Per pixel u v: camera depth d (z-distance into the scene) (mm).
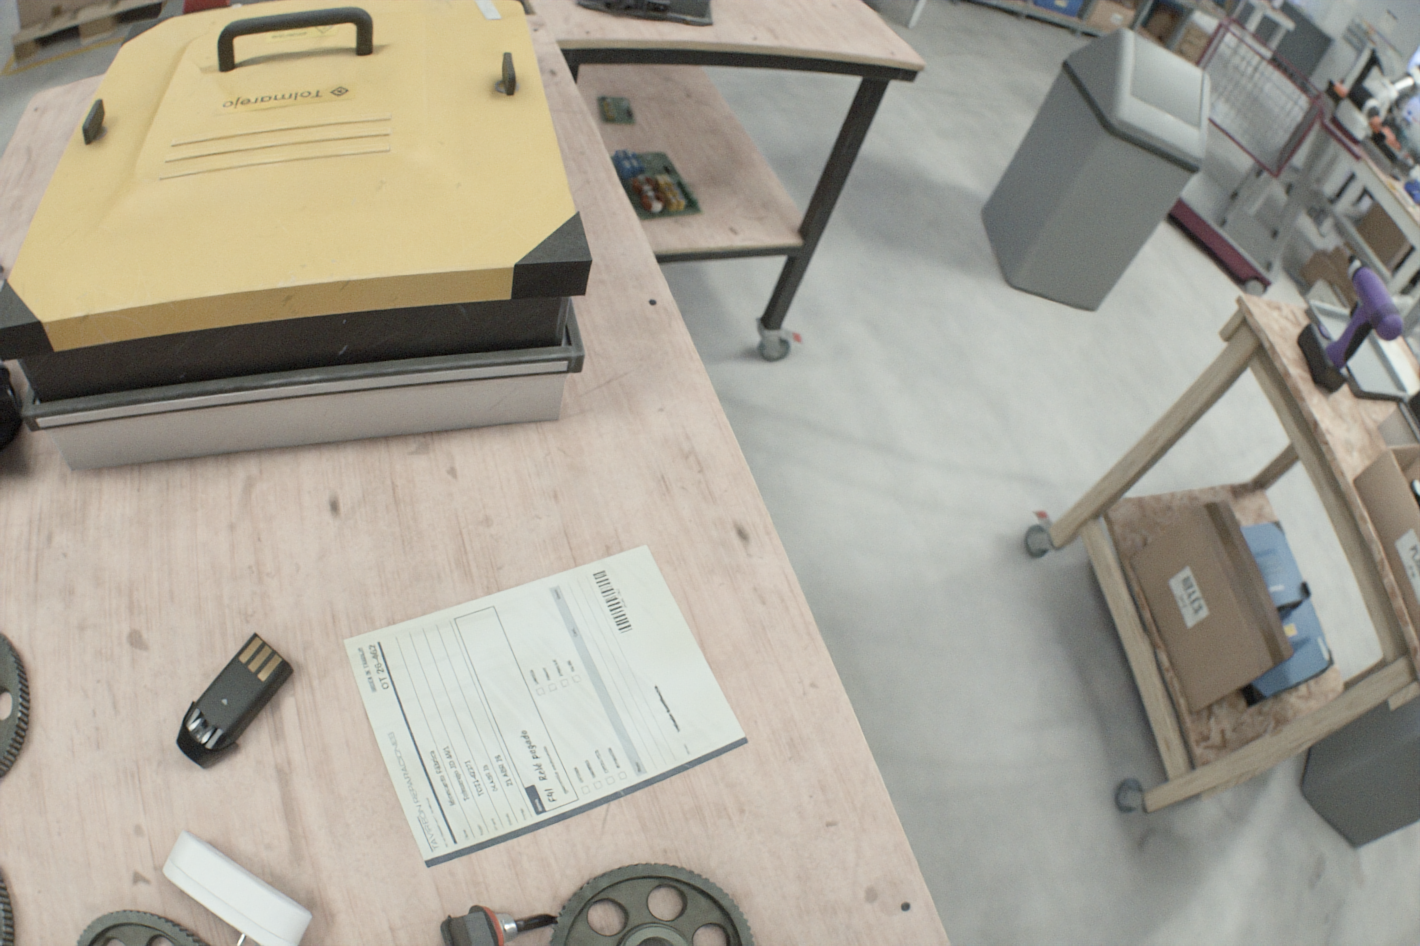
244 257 401
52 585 407
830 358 1872
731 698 496
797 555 1546
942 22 3487
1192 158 1772
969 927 1177
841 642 1460
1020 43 3661
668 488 575
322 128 451
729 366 1782
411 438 548
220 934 328
